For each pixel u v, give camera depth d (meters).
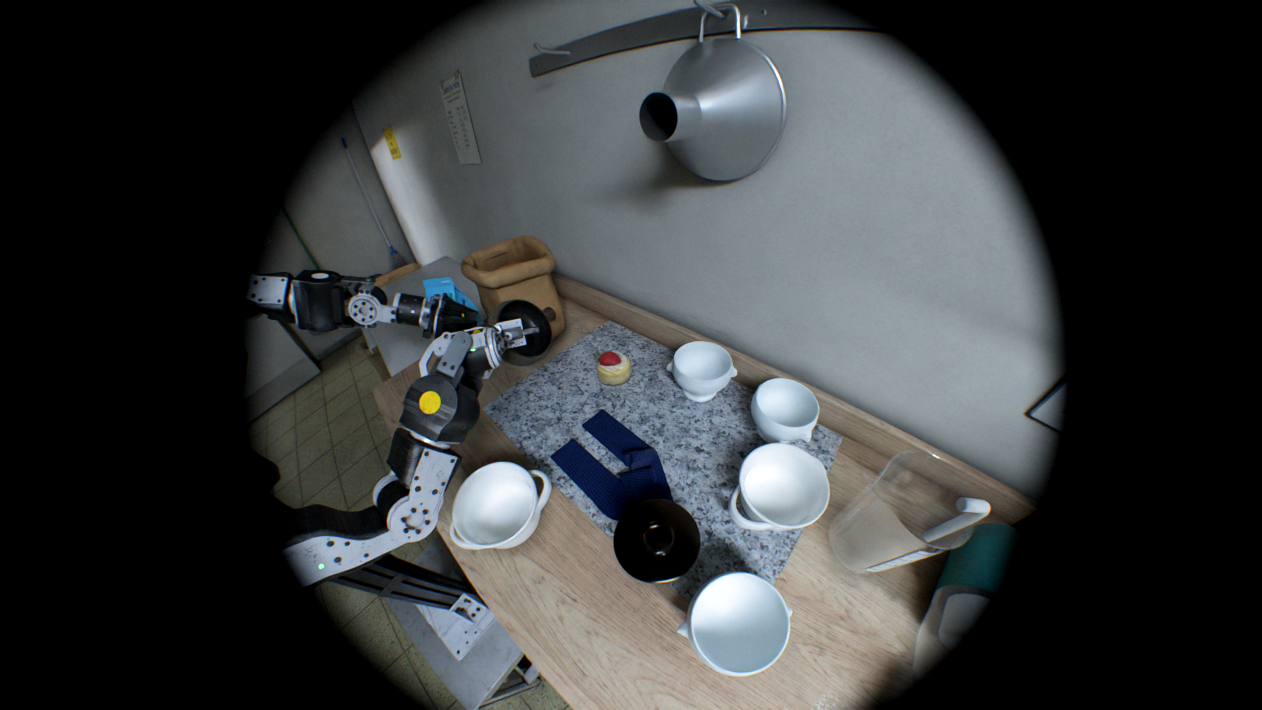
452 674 0.522
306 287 0.329
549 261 0.667
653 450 0.540
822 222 0.395
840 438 0.549
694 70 0.306
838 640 0.312
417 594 0.486
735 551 0.419
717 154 0.375
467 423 0.359
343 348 2.330
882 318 0.412
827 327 0.486
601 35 0.391
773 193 0.416
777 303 0.527
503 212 0.962
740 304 0.582
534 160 0.704
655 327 0.750
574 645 0.331
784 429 0.476
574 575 0.401
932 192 0.278
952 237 0.289
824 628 0.326
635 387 0.670
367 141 1.749
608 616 0.360
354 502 1.277
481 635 0.601
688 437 0.572
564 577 0.398
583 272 0.863
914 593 0.335
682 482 0.507
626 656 0.322
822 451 0.532
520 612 0.359
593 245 0.763
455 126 0.835
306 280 0.327
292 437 1.570
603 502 0.481
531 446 0.566
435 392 0.303
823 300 0.464
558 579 0.396
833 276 0.431
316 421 1.683
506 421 0.611
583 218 0.725
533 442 0.573
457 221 1.300
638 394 0.655
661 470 0.521
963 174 0.243
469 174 0.966
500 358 0.370
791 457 0.464
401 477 0.274
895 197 0.311
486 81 0.621
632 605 0.370
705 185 0.478
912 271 0.346
